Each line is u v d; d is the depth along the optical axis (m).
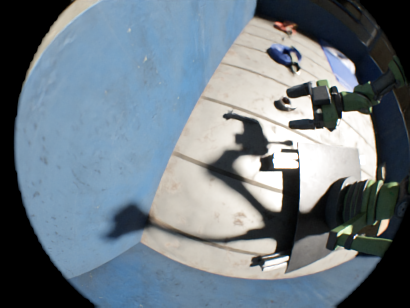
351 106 0.134
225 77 0.427
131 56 0.102
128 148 0.162
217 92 0.404
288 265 0.195
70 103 0.053
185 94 0.288
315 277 0.158
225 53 0.458
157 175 0.288
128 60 0.101
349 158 0.286
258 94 0.405
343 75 0.520
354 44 0.394
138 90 0.142
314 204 0.250
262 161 0.336
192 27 0.175
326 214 0.231
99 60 0.065
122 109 0.127
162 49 0.144
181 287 0.144
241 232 0.278
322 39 0.605
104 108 0.099
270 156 0.322
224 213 0.295
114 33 0.061
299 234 0.226
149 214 0.287
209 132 0.361
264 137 0.357
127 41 0.083
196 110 0.382
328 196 0.251
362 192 0.137
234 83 0.418
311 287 0.109
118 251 0.148
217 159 0.338
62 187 0.052
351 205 0.158
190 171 0.328
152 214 0.288
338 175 0.270
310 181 0.270
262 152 0.344
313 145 0.300
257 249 0.259
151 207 0.295
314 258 0.189
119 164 0.149
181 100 0.281
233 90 0.408
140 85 0.141
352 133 0.371
